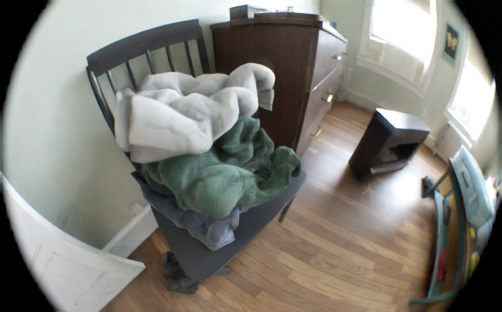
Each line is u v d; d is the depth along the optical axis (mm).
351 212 728
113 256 324
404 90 1117
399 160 815
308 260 571
